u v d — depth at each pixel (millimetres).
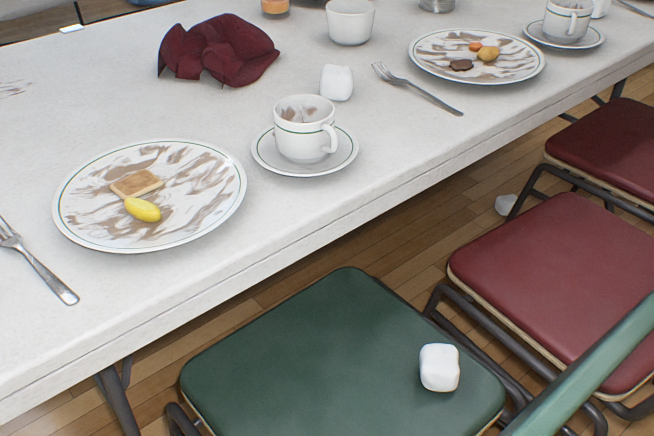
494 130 874
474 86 954
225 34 991
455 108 898
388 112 888
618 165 1286
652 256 1062
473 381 857
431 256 1717
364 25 1049
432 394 840
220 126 857
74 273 623
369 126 857
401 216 1859
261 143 793
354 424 804
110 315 578
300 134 728
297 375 865
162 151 780
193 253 647
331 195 728
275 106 753
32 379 543
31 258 628
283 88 949
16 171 769
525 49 1028
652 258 1058
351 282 1012
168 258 641
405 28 1142
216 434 805
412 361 884
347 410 820
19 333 561
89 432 1284
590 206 1175
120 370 1409
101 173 744
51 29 3038
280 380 858
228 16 971
